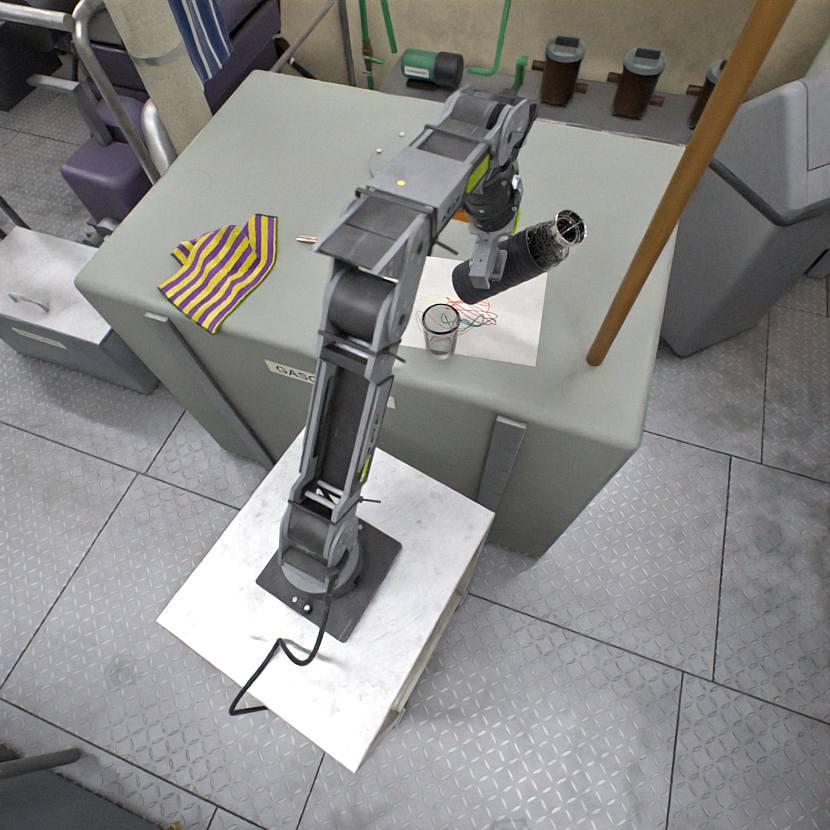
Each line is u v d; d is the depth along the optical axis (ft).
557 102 6.418
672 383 5.786
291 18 7.392
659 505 5.132
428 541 2.288
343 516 1.772
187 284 3.121
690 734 4.221
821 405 5.598
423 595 2.180
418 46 7.122
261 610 2.171
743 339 6.034
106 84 3.860
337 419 1.773
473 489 3.872
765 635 4.549
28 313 5.235
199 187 3.567
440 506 2.362
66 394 5.966
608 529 5.035
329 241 1.306
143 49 3.667
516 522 4.195
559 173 3.518
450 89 6.899
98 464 5.532
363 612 2.140
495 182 1.926
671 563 4.865
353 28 7.215
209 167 3.665
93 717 4.406
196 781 4.170
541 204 3.381
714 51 6.035
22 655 4.656
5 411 5.882
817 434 5.439
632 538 4.987
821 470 5.251
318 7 7.135
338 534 1.781
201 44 4.579
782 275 5.090
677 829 3.935
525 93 6.639
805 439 5.416
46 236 5.757
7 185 7.761
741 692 4.372
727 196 4.526
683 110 6.369
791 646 4.502
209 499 5.310
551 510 3.687
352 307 1.424
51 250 5.650
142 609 4.813
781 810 3.970
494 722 4.301
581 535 5.015
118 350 5.275
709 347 5.997
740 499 5.135
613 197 3.391
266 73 4.202
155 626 4.739
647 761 4.142
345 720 1.973
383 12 6.371
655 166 3.520
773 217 4.186
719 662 4.461
